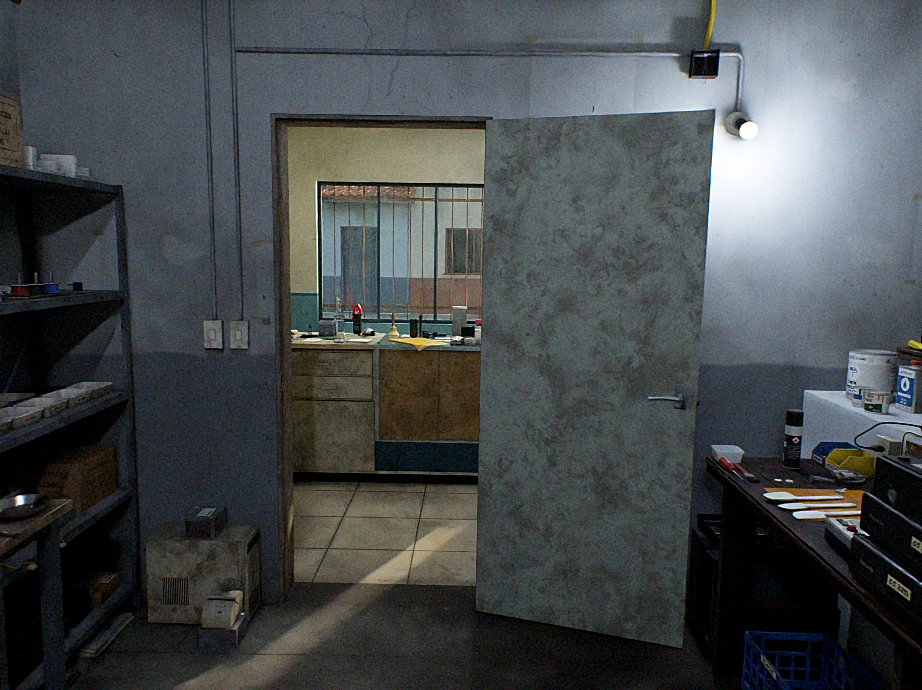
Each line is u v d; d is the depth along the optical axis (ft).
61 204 9.738
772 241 9.601
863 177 9.467
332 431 15.465
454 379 15.361
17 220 9.511
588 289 9.184
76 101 9.552
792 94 9.345
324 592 10.772
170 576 9.724
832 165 9.454
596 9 9.255
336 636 9.567
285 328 10.097
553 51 9.281
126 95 9.527
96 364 10.026
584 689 8.512
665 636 9.433
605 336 9.191
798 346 9.783
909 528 4.941
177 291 9.864
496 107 9.443
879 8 9.187
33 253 9.669
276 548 10.336
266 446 10.135
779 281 9.670
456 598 10.644
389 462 15.596
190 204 9.700
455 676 8.718
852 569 5.509
